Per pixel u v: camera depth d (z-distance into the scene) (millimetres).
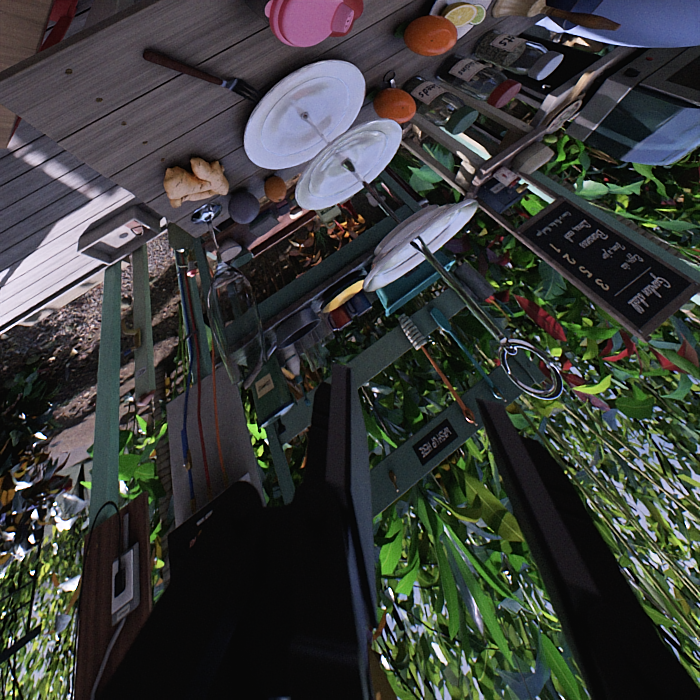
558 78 1427
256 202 515
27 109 290
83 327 2548
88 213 1538
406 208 1144
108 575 959
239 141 459
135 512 1039
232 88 388
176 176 395
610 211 3162
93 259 1627
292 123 477
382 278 309
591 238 1127
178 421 1178
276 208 1406
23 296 1690
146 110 352
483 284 1106
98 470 1164
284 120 463
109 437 1230
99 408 1313
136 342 1353
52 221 1463
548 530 54
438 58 579
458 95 1479
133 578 921
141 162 396
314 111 484
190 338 1383
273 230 1535
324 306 1040
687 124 1058
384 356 1089
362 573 60
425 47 420
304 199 372
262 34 362
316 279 1070
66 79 290
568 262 1100
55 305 2028
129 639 861
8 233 1387
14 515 3159
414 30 430
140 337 1379
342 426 76
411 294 1149
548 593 57
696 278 1007
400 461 904
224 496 65
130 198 1612
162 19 297
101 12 480
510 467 63
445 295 1156
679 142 1119
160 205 465
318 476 69
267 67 396
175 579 54
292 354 1120
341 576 52
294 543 56
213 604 51
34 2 332
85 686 831
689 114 1030
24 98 283
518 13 537
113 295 1688
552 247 1146
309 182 359
